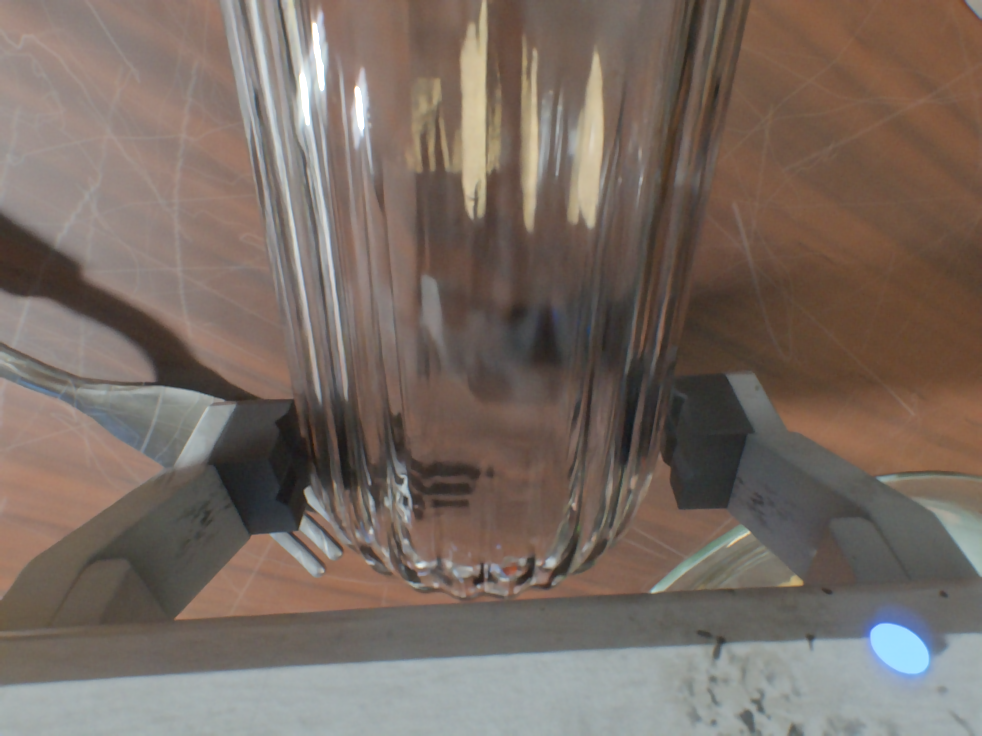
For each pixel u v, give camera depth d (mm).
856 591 61
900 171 139
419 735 52
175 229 117
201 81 107
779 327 154
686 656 56
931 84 131
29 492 139
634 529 180
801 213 140
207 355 131
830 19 121
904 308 158
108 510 85
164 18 102
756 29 119
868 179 139
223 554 98
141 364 129
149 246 118
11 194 110
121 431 130
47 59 102
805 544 88
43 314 121
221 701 55
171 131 109
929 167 140
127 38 102
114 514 84
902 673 54
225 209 117
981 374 175
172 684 57
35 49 101
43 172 109
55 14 99
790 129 130
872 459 184
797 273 148
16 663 60
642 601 61
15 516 141
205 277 123
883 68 127
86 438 135
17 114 104
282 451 98
